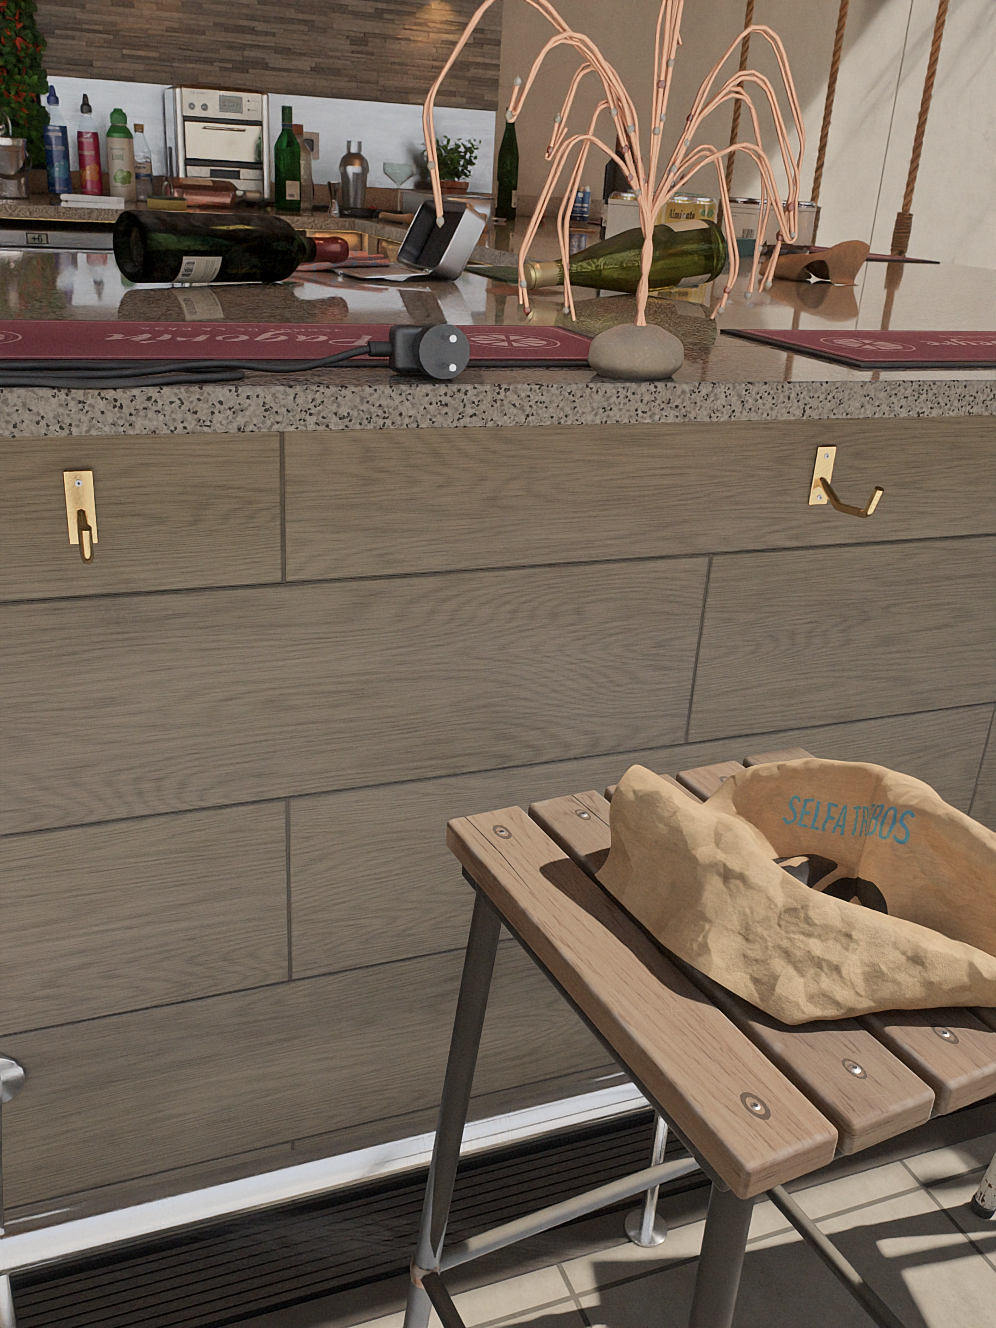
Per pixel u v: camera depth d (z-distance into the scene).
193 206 3.333
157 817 1.026
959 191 4.812
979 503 1.231
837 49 3.295
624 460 1.056
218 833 1.053
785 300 1.529
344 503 0.975
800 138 0.879
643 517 1.087
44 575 0.909
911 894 0.670
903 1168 1.359
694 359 0.959
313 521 0.972
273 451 0.937
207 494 0.931
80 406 0.701
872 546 1.200
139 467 0.903
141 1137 1.154
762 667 1.209
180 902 1.067
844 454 1.143
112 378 0.701
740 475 1.108
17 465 0.871
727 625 1.171
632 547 1.095
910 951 0.611
